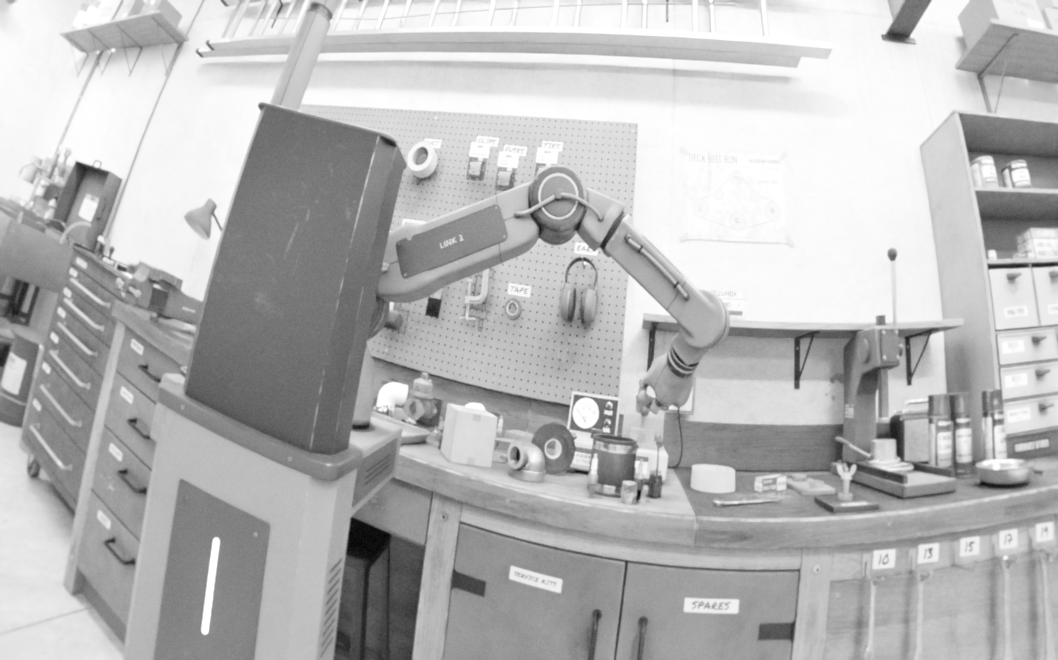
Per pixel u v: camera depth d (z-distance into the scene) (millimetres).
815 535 644
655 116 1773
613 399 1262
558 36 1816
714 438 1251
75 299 1247
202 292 1754
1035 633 449
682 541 689
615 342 1407
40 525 833
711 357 1384
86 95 2707
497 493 773
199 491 312
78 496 903
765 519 680
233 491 324
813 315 1372
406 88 2025
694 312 690
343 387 417
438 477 797
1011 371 919
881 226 1441
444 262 682
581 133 1732
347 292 444
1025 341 938
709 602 647
